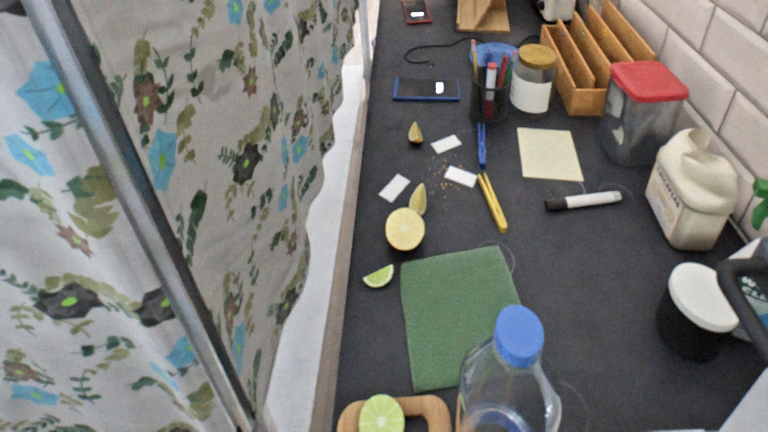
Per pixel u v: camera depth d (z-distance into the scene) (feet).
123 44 0.960
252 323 1.691
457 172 2.600
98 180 0.922
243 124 1.535
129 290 1.071
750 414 1.305
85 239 0.988
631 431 1.565
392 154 2.740
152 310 1.128
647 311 1.916
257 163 1.650
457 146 2.792
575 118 3.010
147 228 1.100
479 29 4.036
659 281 2.029
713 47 2.397
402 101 3.193
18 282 1.092
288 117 2.222
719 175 1.915
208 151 1.334
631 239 2.215
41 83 0.795
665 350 1.785
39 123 0.820
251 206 1.645
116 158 0.981
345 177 5.310
